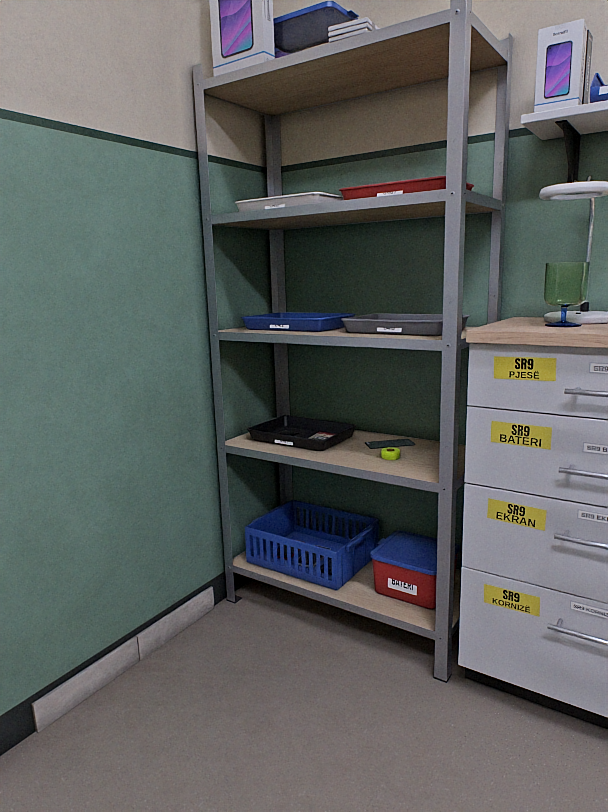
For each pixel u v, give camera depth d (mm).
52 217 1327
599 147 1420
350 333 1593
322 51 1391
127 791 1249
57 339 1368
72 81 1334
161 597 1737
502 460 1323
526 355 1247
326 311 1948
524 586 1354
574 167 1453
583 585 1277
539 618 1349
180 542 1781
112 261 1474
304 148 1871
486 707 1458
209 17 1666
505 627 1401
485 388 1311
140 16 1471
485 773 1267
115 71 1426
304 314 1905
